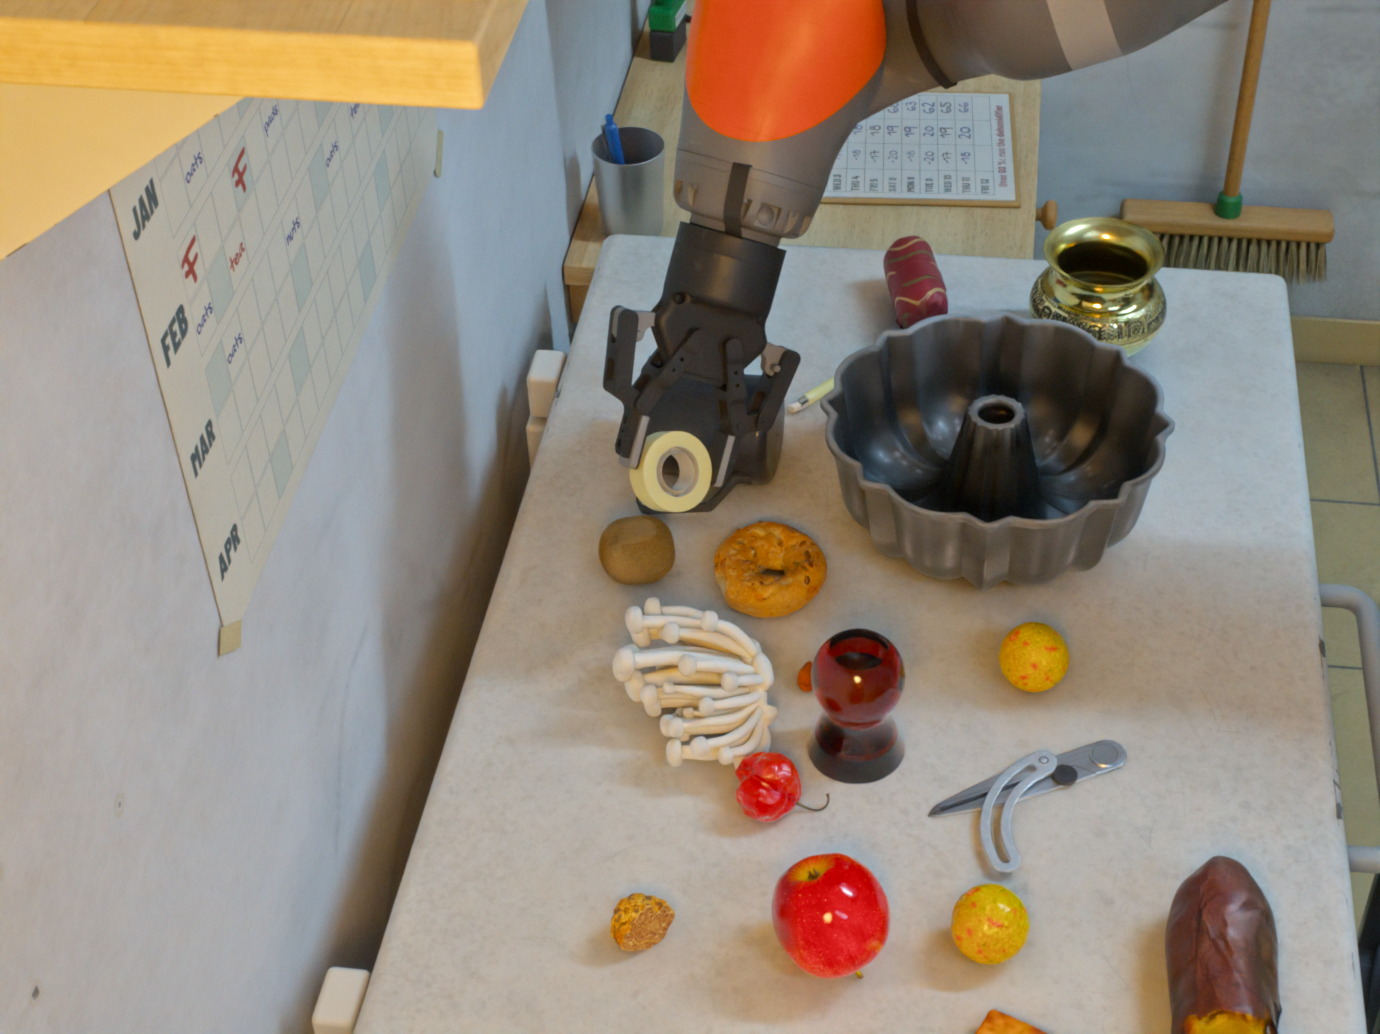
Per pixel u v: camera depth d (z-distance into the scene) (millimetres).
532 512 1641
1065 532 1492
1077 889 1359
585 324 1826
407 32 543
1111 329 1709
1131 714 1473
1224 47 2857
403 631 1574
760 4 1333
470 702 1490
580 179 2117
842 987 1305
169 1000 1148
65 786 991
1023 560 1511
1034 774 1422
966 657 1517
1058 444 1675
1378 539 2878
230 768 1217
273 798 1299
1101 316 1710
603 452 1695
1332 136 2926
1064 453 1672
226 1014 1243
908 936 1333
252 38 546
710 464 1450
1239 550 1598
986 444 1562
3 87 704
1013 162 2172
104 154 717
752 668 1446
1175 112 2932
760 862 1379
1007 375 1689
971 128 2221
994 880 1366
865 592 1569
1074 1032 1278
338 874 1452
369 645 1485
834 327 1817
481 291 1737
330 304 1333
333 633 1398
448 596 1704
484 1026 1287
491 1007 1297
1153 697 1485
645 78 2317
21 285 907
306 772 1362
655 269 1886
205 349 1124
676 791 1426
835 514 1635
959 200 2120
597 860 1382
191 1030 1186
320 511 1350
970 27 1343
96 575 1008
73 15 552
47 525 950
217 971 1221
